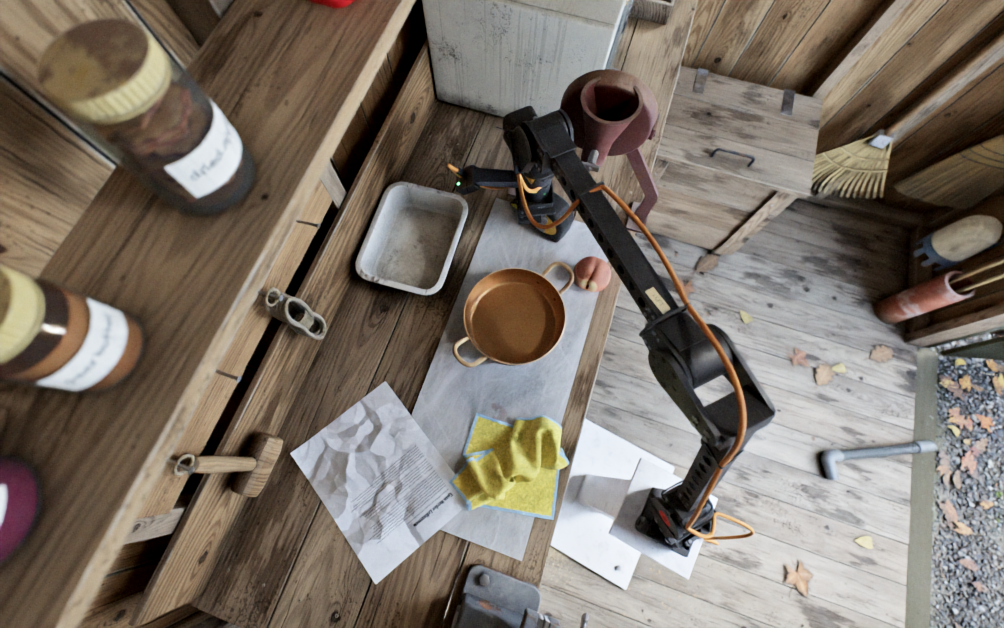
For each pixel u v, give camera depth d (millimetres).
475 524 779
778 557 1536
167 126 312
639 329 1800
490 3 792
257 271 376
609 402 1710
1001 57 1307
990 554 1539
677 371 519
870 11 1311
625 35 1135
